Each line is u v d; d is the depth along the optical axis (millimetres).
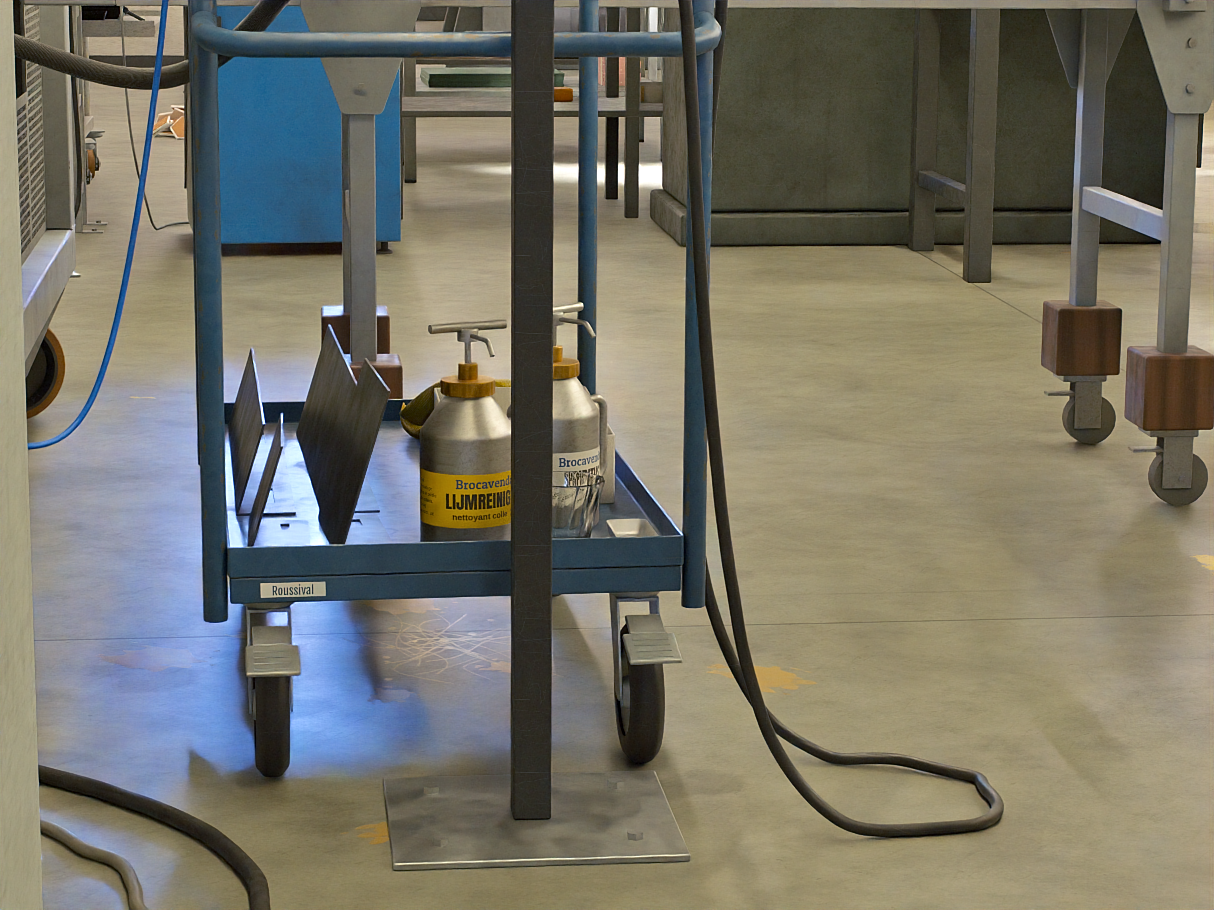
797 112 7737
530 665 2918
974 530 4341
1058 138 7835
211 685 3467
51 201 5097
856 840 2921
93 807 3006
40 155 5004
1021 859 2868
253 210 7422
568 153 10446
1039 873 2827
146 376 5640
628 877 2806
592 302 3919
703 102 3027
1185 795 3075
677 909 2719
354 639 3684
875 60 7733
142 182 3462
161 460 4819
